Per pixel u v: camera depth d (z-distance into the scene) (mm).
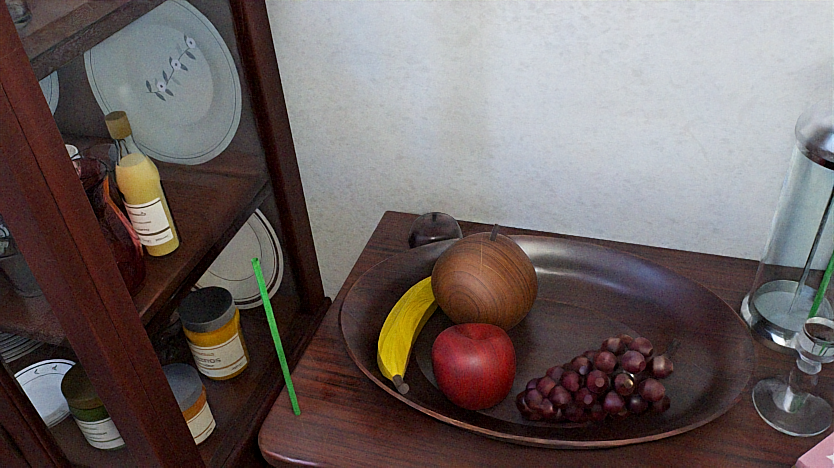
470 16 736
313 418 650
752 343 610
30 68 486
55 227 529
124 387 632
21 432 768
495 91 781
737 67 683
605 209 832
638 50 703
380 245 848
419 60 786
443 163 863
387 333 652
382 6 760
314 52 822
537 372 664
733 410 625
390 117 845
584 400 584
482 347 604
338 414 652
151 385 671
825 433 599
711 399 589
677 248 834
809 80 669
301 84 855
